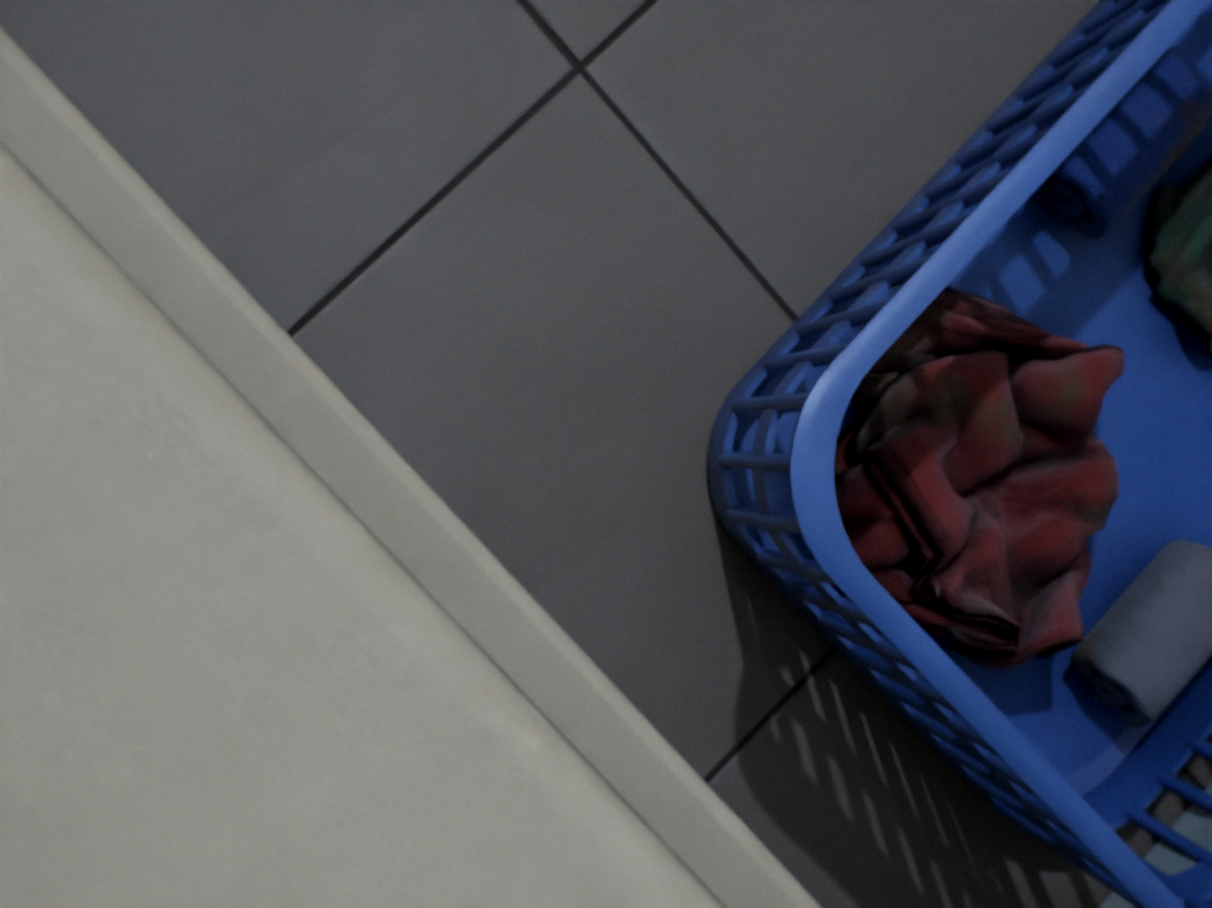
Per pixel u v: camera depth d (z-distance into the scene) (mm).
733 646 1046
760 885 159
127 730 120
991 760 932
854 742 1066
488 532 1008
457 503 1003
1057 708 1094
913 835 1076
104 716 119
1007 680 1085
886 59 1067
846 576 803
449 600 151
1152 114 1042
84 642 119
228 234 970
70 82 949
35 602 118
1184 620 1051
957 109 1079
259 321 147
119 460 119
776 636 1053
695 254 1038
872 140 1065
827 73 1057
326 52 983
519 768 126
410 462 996
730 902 158
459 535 152
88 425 119
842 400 801
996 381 1019
